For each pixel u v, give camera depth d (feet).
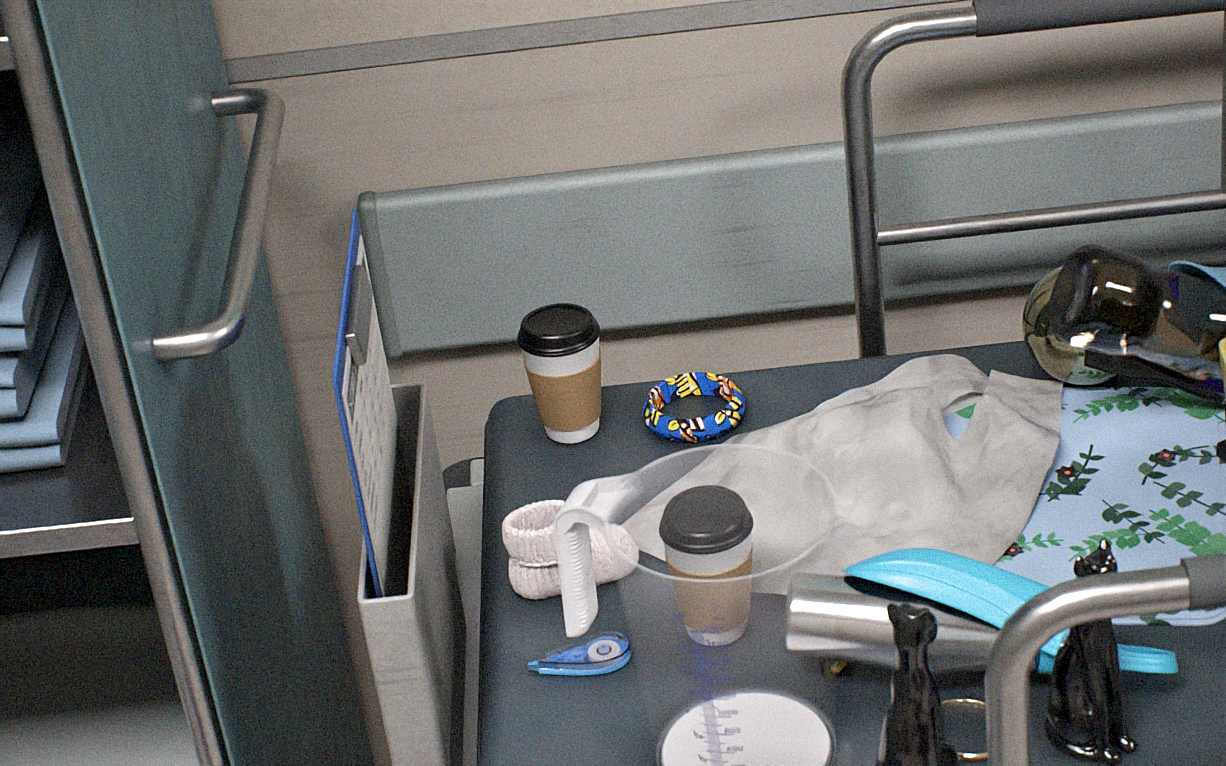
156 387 5.433
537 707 5.730
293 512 7.042
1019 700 4.556
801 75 6.986
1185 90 7.044
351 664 7.808
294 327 7.377
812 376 6.781
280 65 6.910
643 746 5.574
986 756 5.399
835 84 7.004
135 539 5.542
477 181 7.135
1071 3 6.509
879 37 6.555
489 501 6.491
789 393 6.723
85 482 5.658
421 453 5.906
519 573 6.033
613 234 7.151
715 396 6.743
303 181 7.118
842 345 7.468
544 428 6.711
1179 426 6.379
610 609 6.010
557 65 6.947
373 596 5.614
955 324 7.440
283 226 7.194
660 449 6.565
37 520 5.548
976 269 7.249
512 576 6.052
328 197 7.148
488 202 7.083
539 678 5.818
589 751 5.580
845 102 6.660
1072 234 7.196
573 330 6.434
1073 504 6.148
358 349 5.423
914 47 6.949
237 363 6.432
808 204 7.117
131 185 5.402
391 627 5.472
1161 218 7.176
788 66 6.970
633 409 6.742
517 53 6.924
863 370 6.778
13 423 5.662
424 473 5.912
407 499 6.159
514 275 7.214
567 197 7.082
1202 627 5.703
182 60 6.131
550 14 6.871
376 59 6.909
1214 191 6.863
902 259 7.224
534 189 7.071
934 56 6.966
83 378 6.028
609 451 6.584
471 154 7.088
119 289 5.179
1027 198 7.128
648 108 7.027
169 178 5.819
